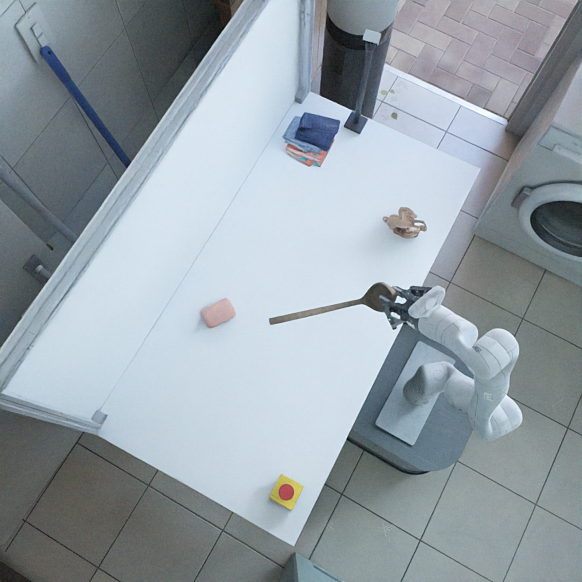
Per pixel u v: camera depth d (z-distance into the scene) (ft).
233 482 5.185
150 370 5.468
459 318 3.999
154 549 7.281
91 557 7.244
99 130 5.223
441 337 4.006
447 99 9.245
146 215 4.327
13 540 7.290
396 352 7.041
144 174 3.790
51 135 5.106
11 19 4.094
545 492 7.535
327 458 5.255
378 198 6.021
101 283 4.182
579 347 8.107
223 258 5.806
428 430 6.777
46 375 4.086
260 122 5.673
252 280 5.742
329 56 7.076
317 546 7.313
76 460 7.578
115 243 4.089
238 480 5.191
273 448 5.274
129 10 5.226
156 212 4.460
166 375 5.456
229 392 5.416
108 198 3.732
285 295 5.700
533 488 7.548
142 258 4.621
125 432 5.301
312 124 6.159
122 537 7.317
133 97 5.962
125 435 5.293
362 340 5.577
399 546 7.325
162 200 4.458
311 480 5.198
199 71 4.019
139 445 5.269
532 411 7.835
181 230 5.093
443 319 4.026
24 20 4.164
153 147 3.864
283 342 5.561
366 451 7.592
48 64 4.532
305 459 5.250
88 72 5.138
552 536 7.380
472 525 7.408
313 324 5.617
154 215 4.452
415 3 9.803
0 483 6.259
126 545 7.290
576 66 6.419
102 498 7.447
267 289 5.716
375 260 5.820
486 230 8.267
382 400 6.870
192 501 7.449
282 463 5.237
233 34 4.139
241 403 5.387
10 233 4.254
